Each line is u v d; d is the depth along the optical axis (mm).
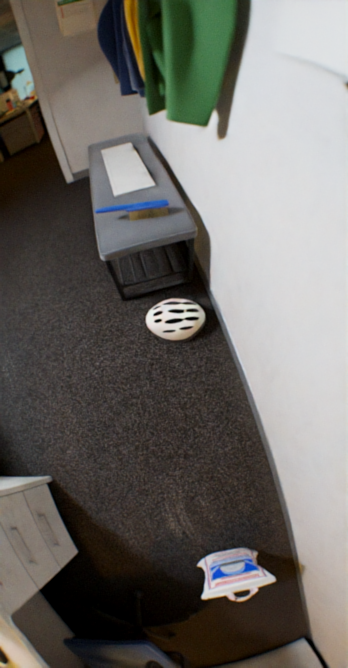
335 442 438
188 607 581
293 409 646
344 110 153
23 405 1052
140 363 1131
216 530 825
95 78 851
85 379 1106
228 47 202
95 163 1114
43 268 1348
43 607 425
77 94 934
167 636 428
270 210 482
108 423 1032
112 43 424
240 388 1079
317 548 481
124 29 291
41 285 1303
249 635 386
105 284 1287
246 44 184
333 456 447
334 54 51
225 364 1121
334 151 227
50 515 726
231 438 999
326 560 397
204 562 700
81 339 1178
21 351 1158
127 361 1135
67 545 675
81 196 1588
